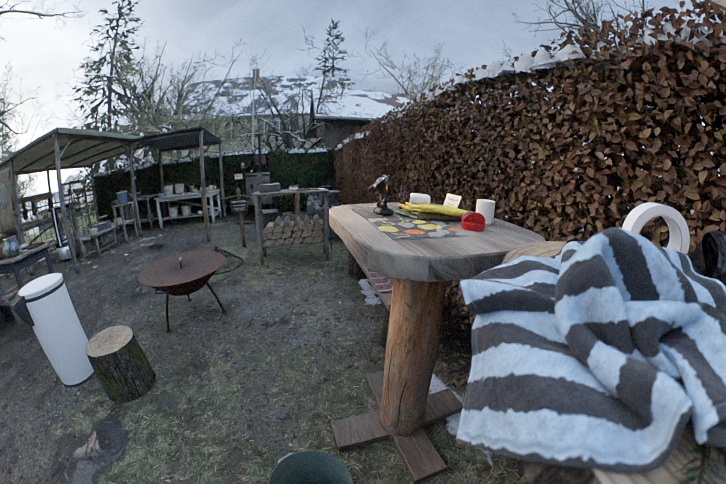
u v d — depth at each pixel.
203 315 1.850
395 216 0.740
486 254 0.442
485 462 0.796
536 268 0.210
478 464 0.793
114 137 3.027
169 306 1.909
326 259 3.178
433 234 0.553
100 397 0.830
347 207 0.911
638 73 0.419
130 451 0.634
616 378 0.075
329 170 6.443
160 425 0.836
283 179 6.372
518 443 0.088
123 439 0.673
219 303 1.882
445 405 1.094
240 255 3.287
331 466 0.689
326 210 2.988
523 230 0.637
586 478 0.052
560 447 0.069
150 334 1.494
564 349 0.122
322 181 6.656
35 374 0.683
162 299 2.007
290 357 1.498
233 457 0.796
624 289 0.118
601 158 0.564
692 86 0.202
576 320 0.119
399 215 0.757
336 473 0.685
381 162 2.658
